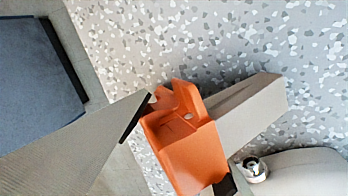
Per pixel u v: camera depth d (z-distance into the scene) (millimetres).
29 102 958
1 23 899
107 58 110
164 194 149
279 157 100
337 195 76
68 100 1169
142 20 95
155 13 92
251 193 61
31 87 978
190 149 58
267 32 83
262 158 107
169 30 94
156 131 66
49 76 1079
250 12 82
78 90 1264
